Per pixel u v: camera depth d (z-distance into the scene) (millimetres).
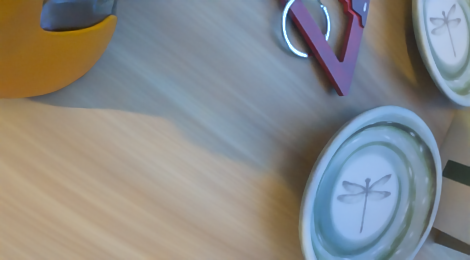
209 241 151
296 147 156
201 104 143
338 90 151
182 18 137
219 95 145
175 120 141
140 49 135
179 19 137
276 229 158
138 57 135
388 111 139
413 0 143
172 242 147
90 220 137
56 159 132
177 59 139
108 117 135
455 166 168
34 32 63
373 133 153
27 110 127
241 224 154
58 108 130
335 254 157
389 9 162
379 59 163
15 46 60
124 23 132
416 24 143
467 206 151
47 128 130
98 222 138
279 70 150
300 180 159
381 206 163
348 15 153
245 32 144
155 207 143
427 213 159
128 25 133
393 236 165
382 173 161
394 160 161
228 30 142
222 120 146
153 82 138
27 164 129
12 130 126
